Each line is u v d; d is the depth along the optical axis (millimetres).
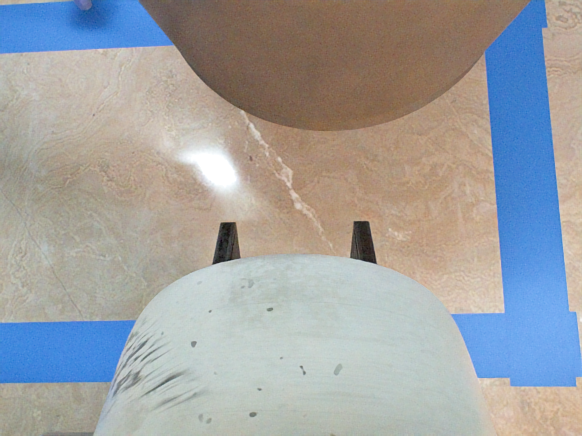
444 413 68
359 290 82
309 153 298
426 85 245
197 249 293
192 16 179
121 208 301
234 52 199
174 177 301
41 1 327
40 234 302
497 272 279
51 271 298
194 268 292
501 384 270
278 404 64
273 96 245
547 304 274
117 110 311
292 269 85
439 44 189
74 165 307
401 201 289
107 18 321
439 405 69
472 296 278
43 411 285
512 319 274
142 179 303
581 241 278
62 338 291
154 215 299
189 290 87
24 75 320
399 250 285
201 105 308
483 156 290
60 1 326
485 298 277
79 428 282
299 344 72
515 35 300
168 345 78
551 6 301
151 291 292
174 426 65
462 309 277
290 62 194
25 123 314
